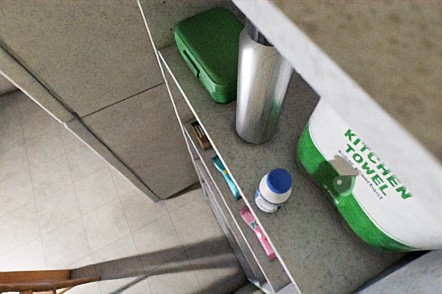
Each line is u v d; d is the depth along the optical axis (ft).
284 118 1.566
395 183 0.800
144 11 1.604
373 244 1.109
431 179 0.246
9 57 1.901
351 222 1.148
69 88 2.349
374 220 0.983
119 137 3.308
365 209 1.006
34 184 6.483
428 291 0.795
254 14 0.402
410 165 0.260
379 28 0.318
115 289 5.310
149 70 2.643
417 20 0.322
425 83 0.275
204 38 1.576
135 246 5.691
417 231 0.822
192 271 5.414
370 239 1.090
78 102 2.529
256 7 0.387
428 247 0.885
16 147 7.018
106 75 2.432
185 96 1.676
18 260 5.654
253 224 2.256
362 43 0.307
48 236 5.866
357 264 1.178
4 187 6.477
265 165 1.425
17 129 7.299
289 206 1.314
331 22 0.327
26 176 6.596
